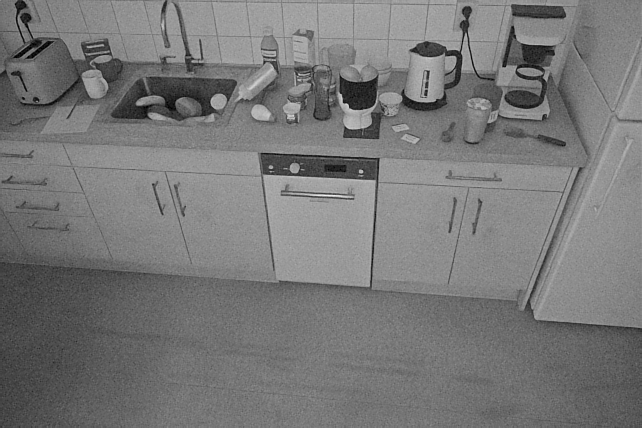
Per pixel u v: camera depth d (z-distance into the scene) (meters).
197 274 2.632
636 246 1.967
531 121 1.958
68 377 2.237
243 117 2.043
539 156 1.796
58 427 2.072
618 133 1.659
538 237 2.100
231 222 2.257
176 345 2.340
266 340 2.345
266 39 2.163
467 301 2.472
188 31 2.289
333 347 2.307
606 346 2.268
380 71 2.120
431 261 2.268
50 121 2.063
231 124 2.008
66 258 2.675
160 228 2.338
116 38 2.354
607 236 1.951
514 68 2.025
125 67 2.397
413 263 2.291
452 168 1.923
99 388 2.194
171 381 2.208
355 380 2.184
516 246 2.148
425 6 2.093
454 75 2.243
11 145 2.112
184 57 2.279
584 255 2.030
